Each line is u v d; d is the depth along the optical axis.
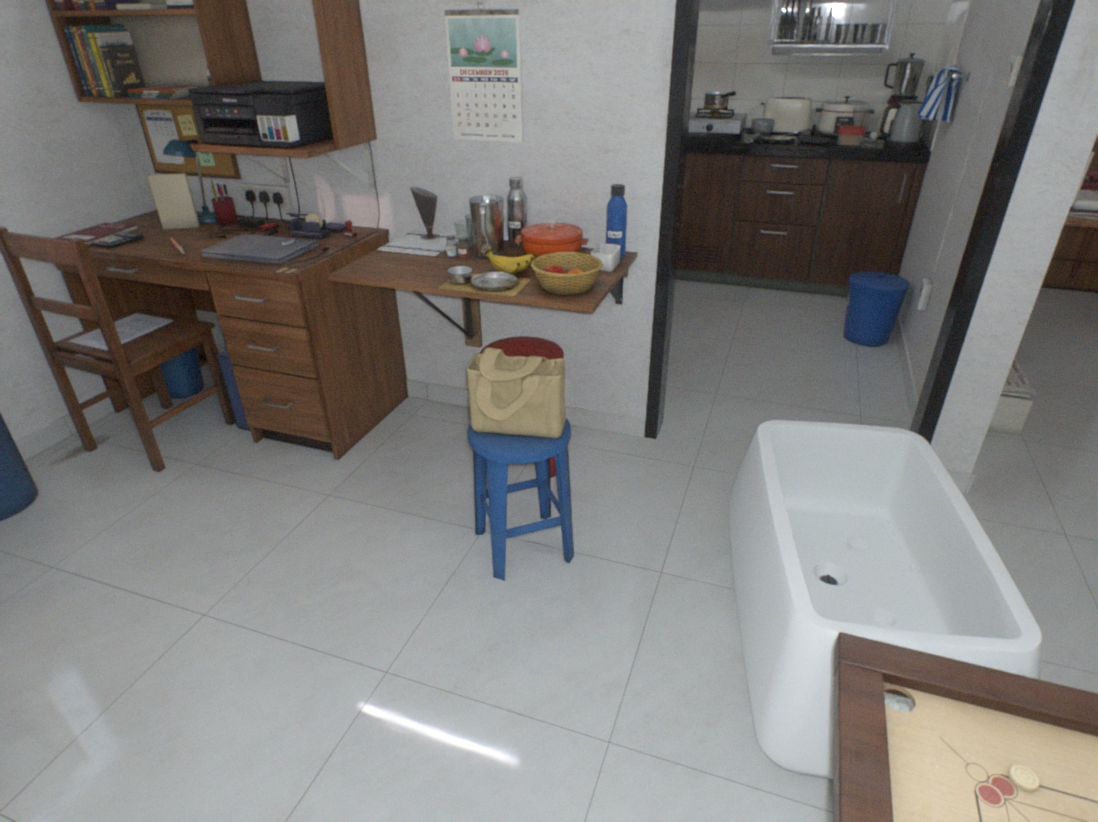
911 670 0.979
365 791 1.512
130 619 1.952
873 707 0.928
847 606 1.881
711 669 1.782
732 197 3.980
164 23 2.587
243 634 1.900
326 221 2.780
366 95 2.424
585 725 1.646
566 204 2.405
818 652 1.374
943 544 1.788
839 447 2.075
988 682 0.960
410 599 2.007
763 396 3.037
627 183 2.298
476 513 2.198
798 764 1.454
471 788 1.515
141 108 2.803
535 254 2.279
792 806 1.473
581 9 2.091
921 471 1.912
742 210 3.996
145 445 2.525
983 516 2.305
